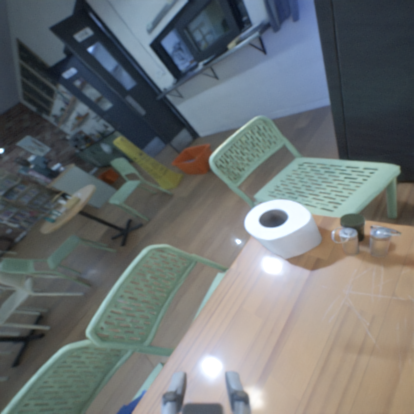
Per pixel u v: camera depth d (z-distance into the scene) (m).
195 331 0.381
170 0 1.622
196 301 1.229
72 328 1.728
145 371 1.107
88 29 2.071
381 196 1.042
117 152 4.795
